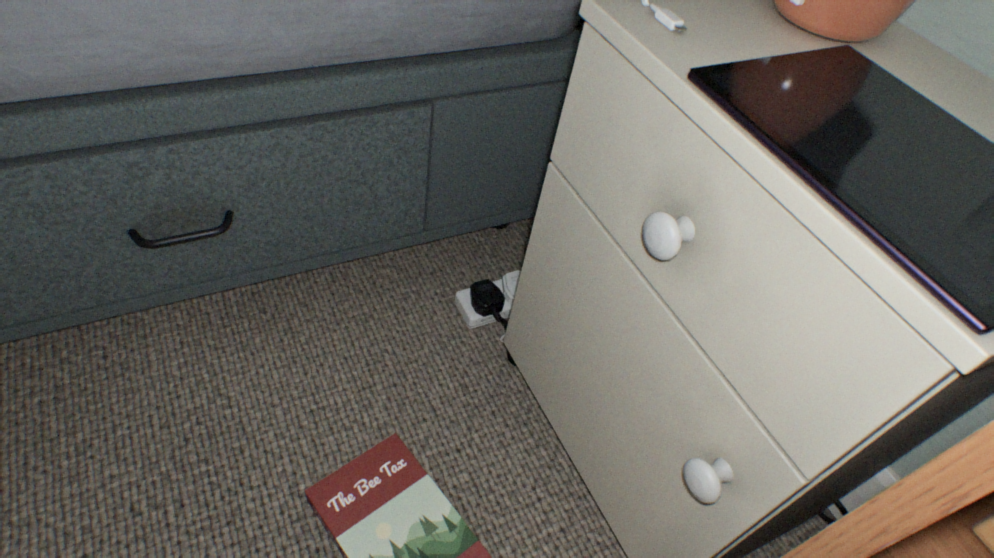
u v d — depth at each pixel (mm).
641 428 603
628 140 507
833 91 436
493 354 920
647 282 538
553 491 794
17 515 688
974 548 353
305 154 750
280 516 726
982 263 331
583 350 667
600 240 582
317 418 814
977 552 352
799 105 416
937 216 354
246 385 830
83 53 564
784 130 392
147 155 662
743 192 413
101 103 612
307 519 728
